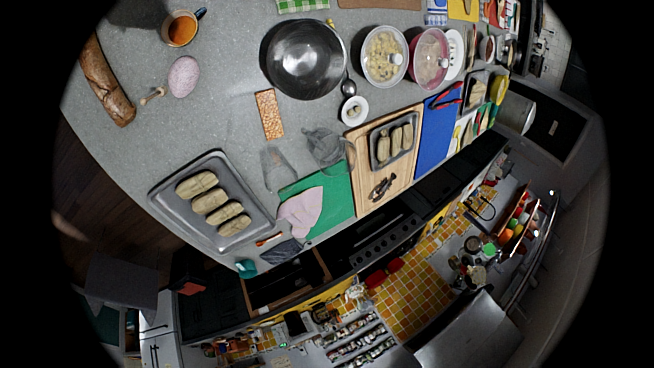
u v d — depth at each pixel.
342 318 1.790
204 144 0.341
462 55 0.508
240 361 1.467
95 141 0.176
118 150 0.224
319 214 0.665
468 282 1.343
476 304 1.089
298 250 0.732
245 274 0.654
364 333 1.621
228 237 0.532
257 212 0.533
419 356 0.950
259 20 0.245
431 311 1.597
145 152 0.268
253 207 0.514
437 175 2.160
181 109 0.272
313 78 0.360
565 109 1.083
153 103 0.231
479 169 2.023
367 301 1.773
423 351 0.971
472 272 1.321
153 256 1.343
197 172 0.365
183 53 0.213
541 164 1.816
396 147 0.595
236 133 0.367
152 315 0.860
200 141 0.332
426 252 2.127
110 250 0.972
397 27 0.367
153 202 0.319
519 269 1.350
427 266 1.996
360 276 1.808
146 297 0.858
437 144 0.805
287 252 0.694
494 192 2.410
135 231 1.095
